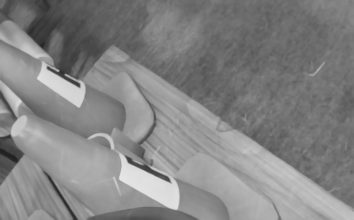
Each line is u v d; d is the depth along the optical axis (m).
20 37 1.816
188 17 2.151
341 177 1.326
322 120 1.459
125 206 0.573
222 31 1.959
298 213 0.622
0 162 2.301
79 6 2.898
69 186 0.550
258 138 1.576
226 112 1.721
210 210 0.648
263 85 1.678
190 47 2.033
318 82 1.539
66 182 0.545
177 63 2.031
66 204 0.948
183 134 0.826
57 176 0.540
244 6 1.955
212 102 1.789
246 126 1.632
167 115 0.876
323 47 1.598
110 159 0.566
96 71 1.100
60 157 0.528
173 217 0.193
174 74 2.007
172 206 0.605
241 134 0.749
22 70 0.810
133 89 0.956
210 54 1.932
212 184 0.717
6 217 1.030
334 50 1.563
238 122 1.663
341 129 1.402
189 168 0.761
